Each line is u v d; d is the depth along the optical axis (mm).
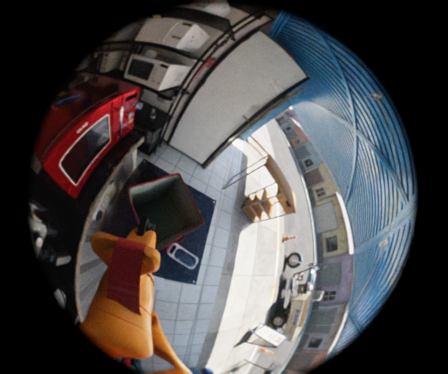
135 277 66
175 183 590
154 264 88
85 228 205
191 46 343
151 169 699
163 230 588
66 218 132
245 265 1859
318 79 402
